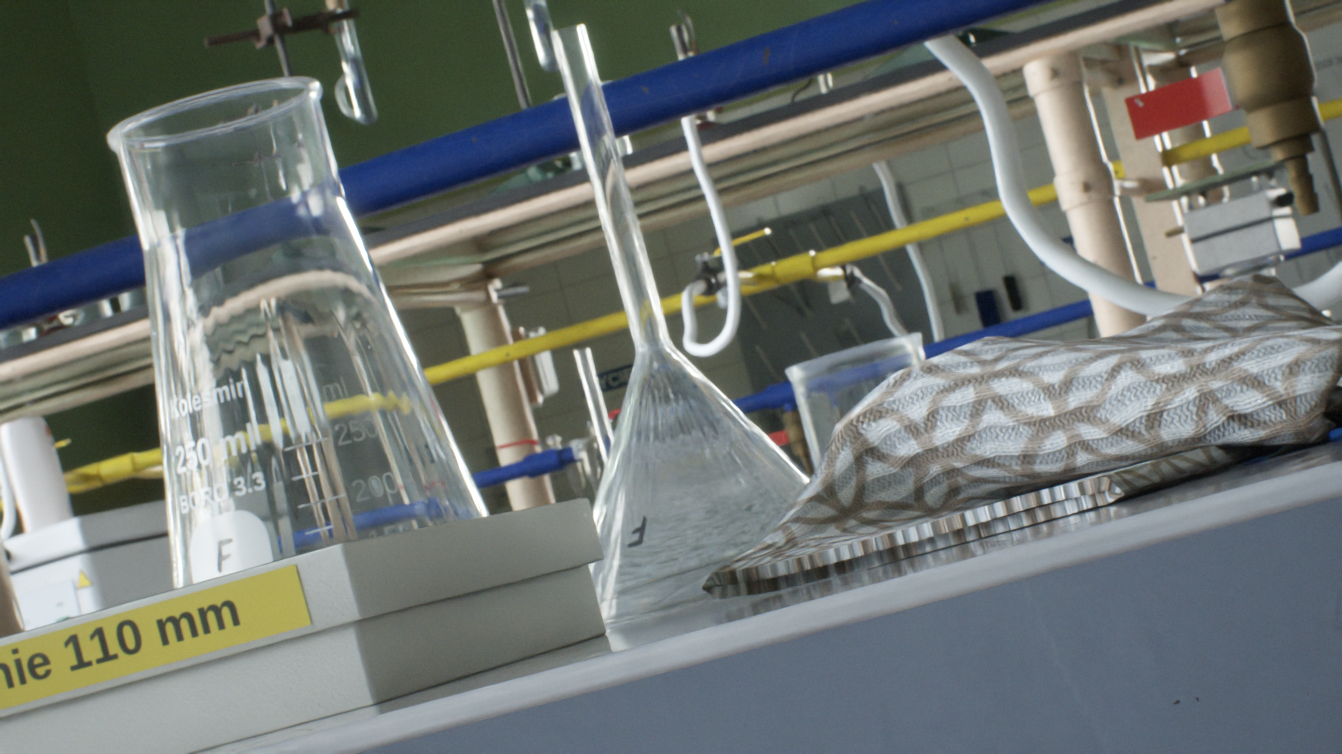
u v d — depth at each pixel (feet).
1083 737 1.476
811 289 31.442
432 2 32.531
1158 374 2.172
